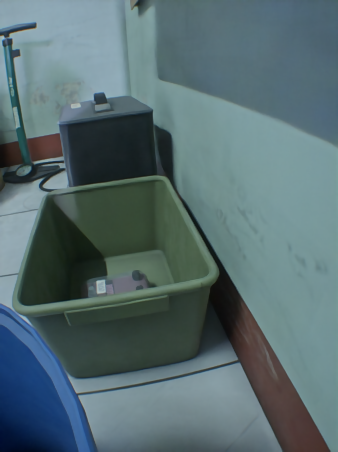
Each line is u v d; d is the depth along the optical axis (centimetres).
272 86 22.3
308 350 23.3
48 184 101.6
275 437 30.3
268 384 32.2
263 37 21.4
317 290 21.4
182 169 57.1
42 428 23.9
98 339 34.3
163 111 64.8
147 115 54.9
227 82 30.4
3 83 105.8
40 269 40.8
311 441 22.6
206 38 32.9
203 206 47.8
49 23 98.1
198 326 37.2
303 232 22.3
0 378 20.1
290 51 18.7
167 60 53.2
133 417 34.2
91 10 99.6
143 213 60.1
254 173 28.9
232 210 36.2
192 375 39.6
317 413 21.8
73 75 112.6
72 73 112.0
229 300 42.5
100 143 54.6
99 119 52.2
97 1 98.0
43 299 38.9
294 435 26.0
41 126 120.1
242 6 22.8
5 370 19.1
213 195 42.2
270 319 30.1
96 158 56.0
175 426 32.9
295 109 20.2
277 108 22.5
